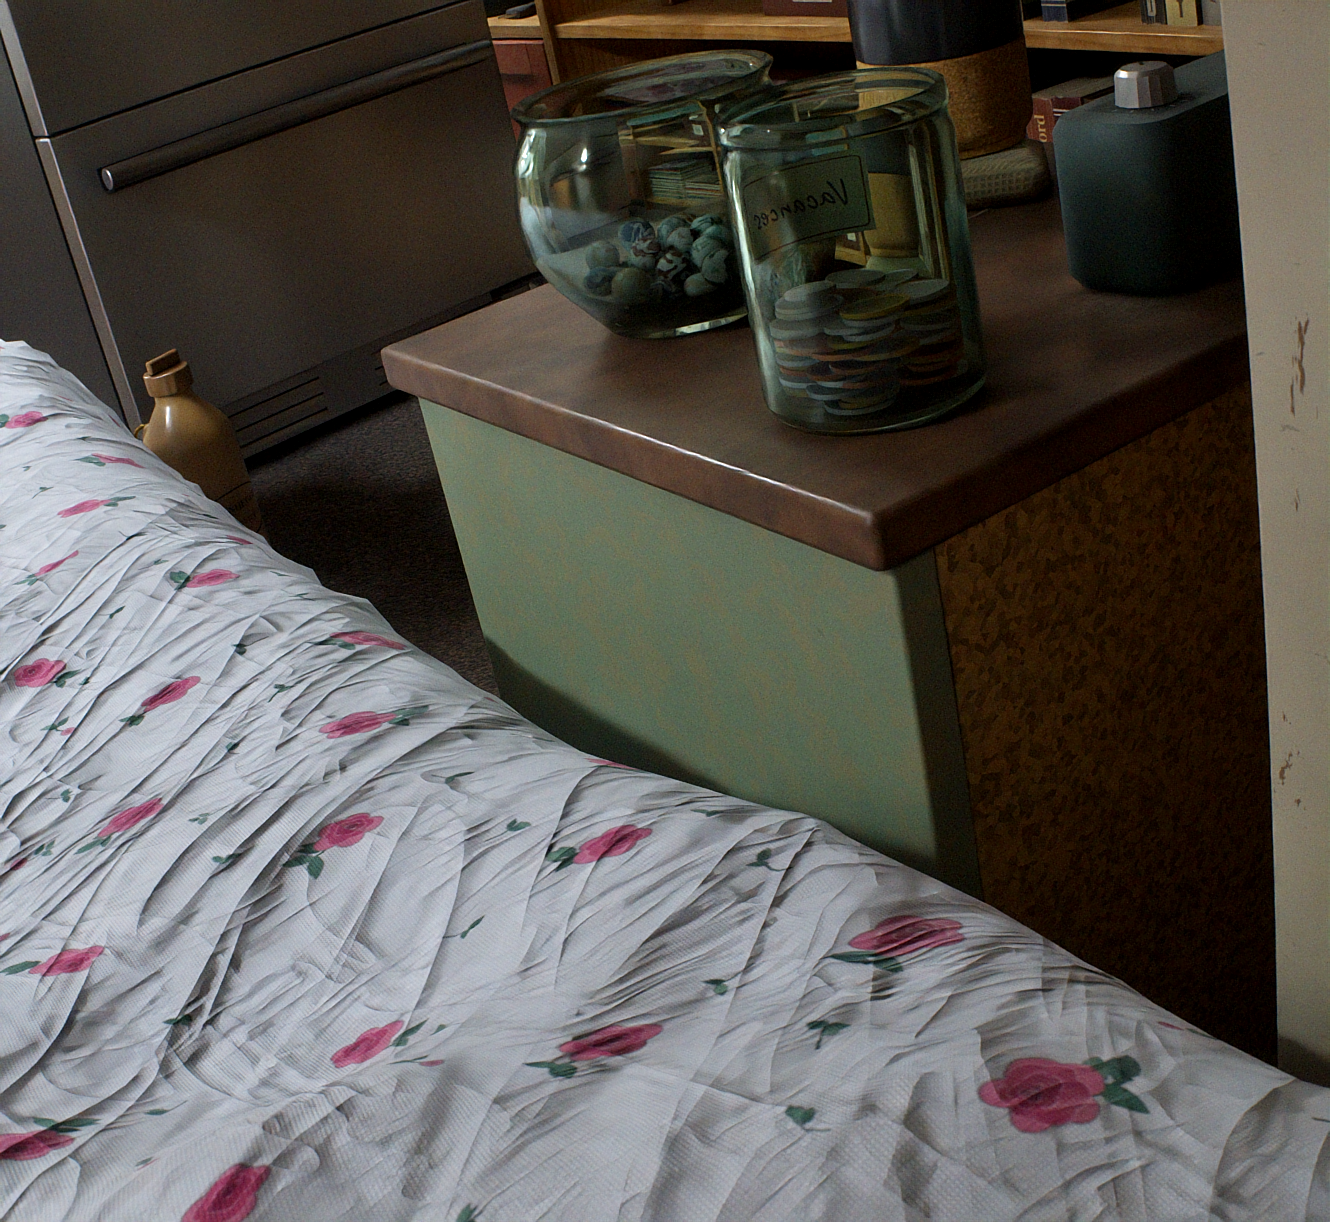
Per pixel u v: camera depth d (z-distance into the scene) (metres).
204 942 0.518
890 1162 0.329
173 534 0.871
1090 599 0.590
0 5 1.773
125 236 1.910
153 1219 0.357
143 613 0.777
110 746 0.670
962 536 0.547
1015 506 0.557
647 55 2.343
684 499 0.624
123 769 0.650
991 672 0.572
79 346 2.024
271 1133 0.377
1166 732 0.634
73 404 1.116
